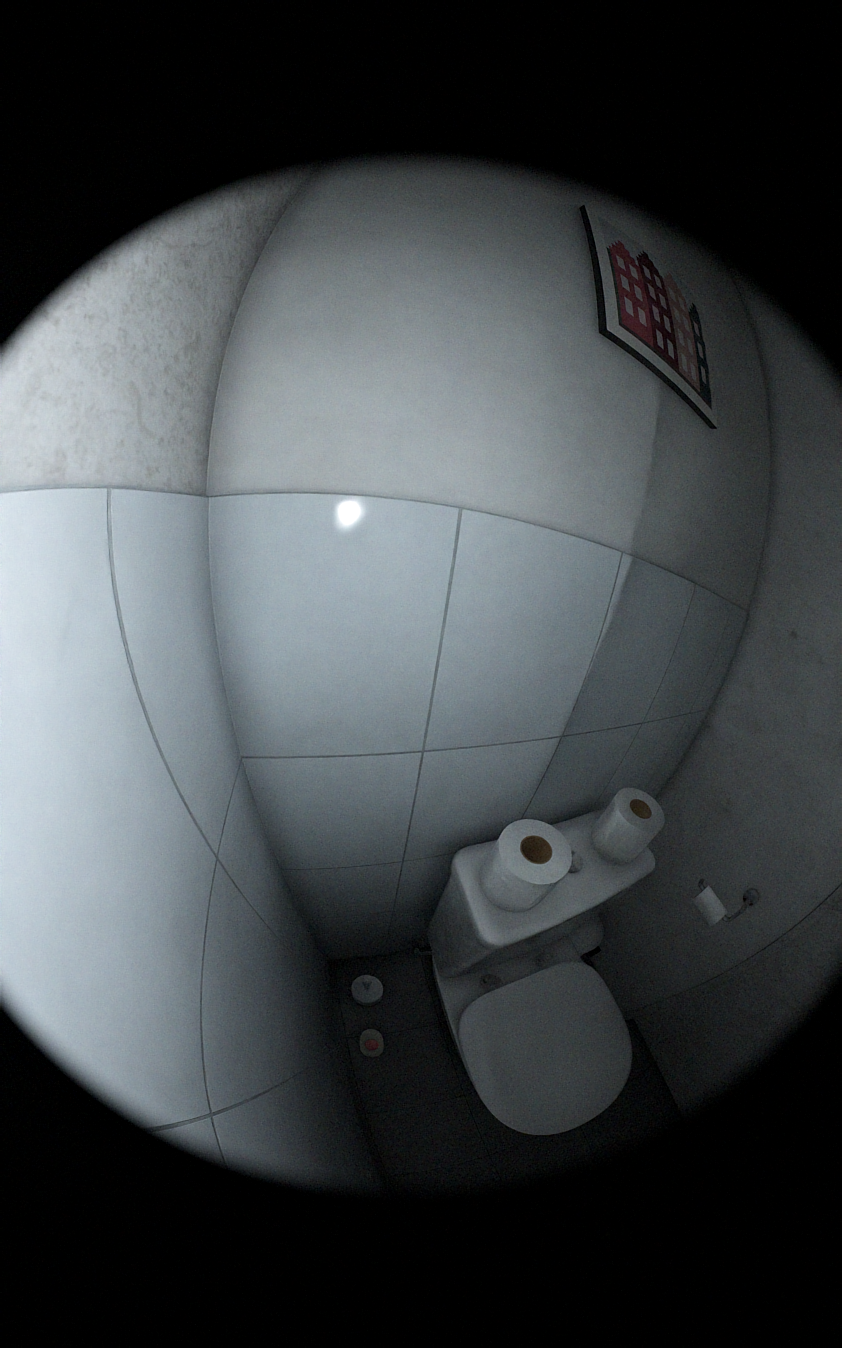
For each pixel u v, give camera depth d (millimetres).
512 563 255
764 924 219
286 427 167
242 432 160
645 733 457
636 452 222
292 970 305
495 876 337
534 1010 364
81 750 69
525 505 235
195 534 165
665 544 285
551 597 281
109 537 80
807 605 258
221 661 236
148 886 91
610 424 204
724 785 462
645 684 388
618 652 340
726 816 438
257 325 112
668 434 212
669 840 590
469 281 114
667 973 416
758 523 307
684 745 556
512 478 222
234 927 176
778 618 337
